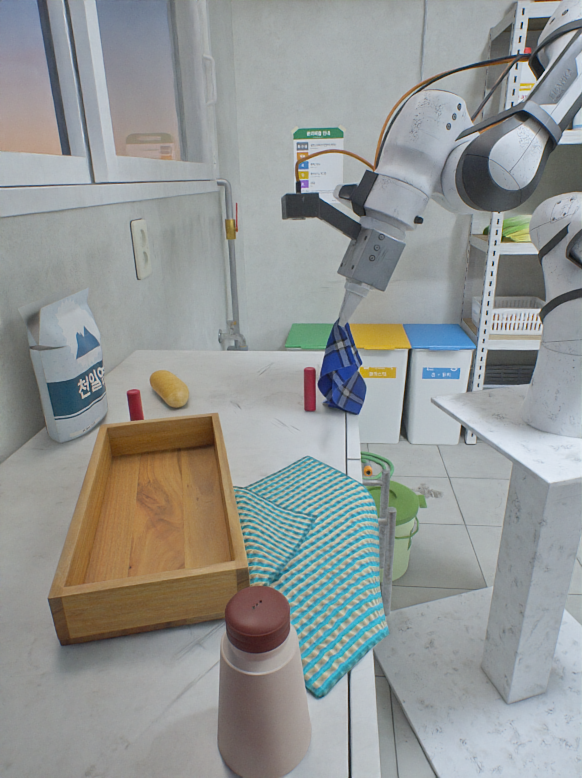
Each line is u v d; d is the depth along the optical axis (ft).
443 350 6.896
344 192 2.511
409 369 7.336
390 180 2.336
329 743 1.120
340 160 7.314
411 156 2.308
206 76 5.730
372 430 7.483
